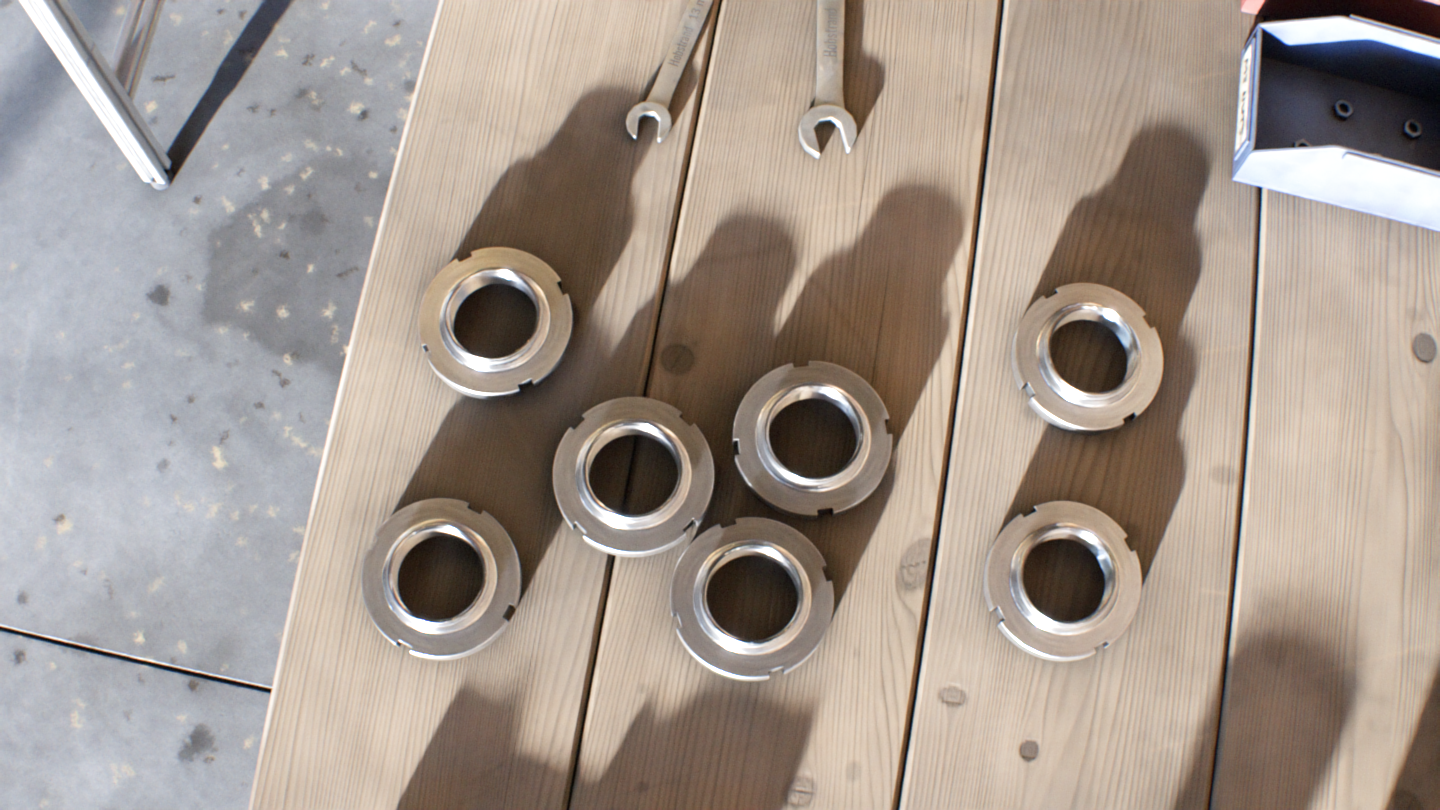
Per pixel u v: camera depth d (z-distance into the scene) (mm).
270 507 1857
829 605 955
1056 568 976
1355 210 1048
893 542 980
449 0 1080
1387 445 1002
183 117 1998
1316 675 959
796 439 997
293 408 1892
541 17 1077
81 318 1920
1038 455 996
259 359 1908
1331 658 962
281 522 1853
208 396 1894
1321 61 1060
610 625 963
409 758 938
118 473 1865
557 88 1062
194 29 2035
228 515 1854
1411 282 1034
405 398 1000
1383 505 990
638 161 1048
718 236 1034
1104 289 1015
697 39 1074
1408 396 1011
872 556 977
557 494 971
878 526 982
